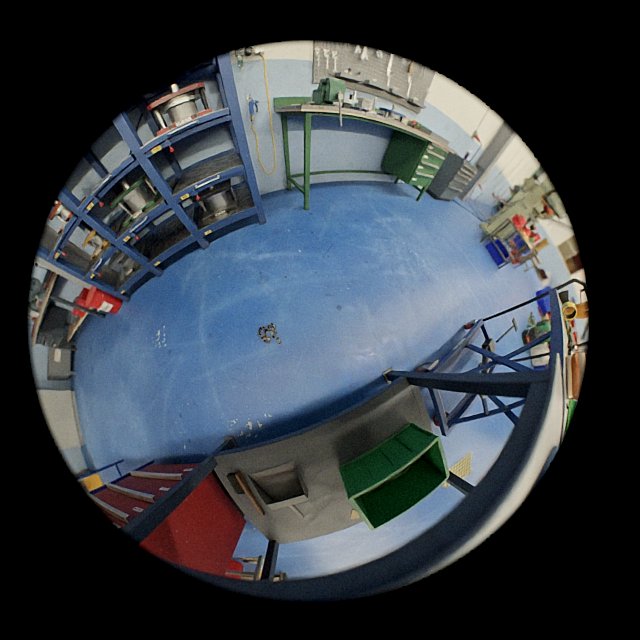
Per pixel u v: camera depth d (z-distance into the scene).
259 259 1.008
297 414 0.739
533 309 1.046
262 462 0.477
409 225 1.197
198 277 0.970
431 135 0.491
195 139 0.469
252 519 0.357
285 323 0.880
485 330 0.699
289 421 0.726
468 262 1.124
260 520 0.357
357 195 1.305
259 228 1.106
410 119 0.563
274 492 0.426
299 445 0.508
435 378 0.417
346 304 0.920
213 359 0.808
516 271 1.276
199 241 0.956
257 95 0.326
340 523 0.358
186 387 0.748
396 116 0.430
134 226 0.488
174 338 0.834
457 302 0.959
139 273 0.803
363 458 0.469
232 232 1.100
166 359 0.789
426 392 0.764
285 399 0.761
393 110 0.398
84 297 0.595
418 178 1.016
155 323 0.860
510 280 1.155
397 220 1.204
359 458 0.473
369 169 1.292
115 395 0.647
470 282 1.038
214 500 0.394
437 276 1.021
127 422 0.596
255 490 0.425
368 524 0.235
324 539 0.422
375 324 0.888
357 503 0.285
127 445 0.521
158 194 0.533
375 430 0.525
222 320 0.878
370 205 1.253
